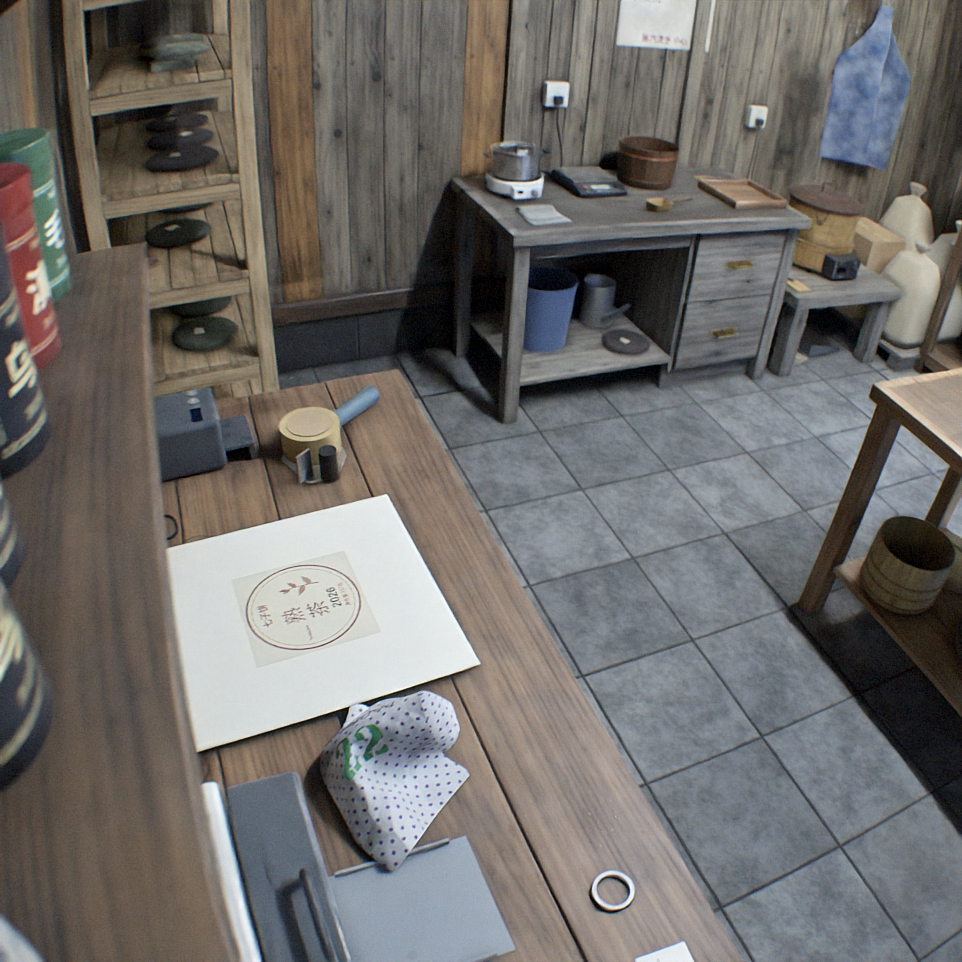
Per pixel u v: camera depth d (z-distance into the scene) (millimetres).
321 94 2433
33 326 444
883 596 1952
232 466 1285
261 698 927
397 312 3067
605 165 3021
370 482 1279
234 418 1333
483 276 3123
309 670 967
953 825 1688
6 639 241
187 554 1103
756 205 2787
